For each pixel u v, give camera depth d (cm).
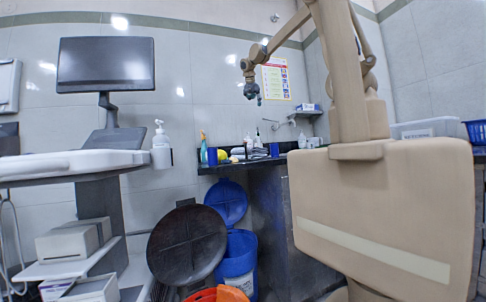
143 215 95.7
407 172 21.6
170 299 70.3
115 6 95.0
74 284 43.5
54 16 81.0
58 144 81.5
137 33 99.2
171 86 105.7
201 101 112.5
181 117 107.1
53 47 81.2
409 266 21.3
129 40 73.0
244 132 122.8
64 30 83.4
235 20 126.1
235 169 62.8
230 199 110.8
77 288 42.4
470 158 16.3
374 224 25.5
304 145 127.0
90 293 39.6
